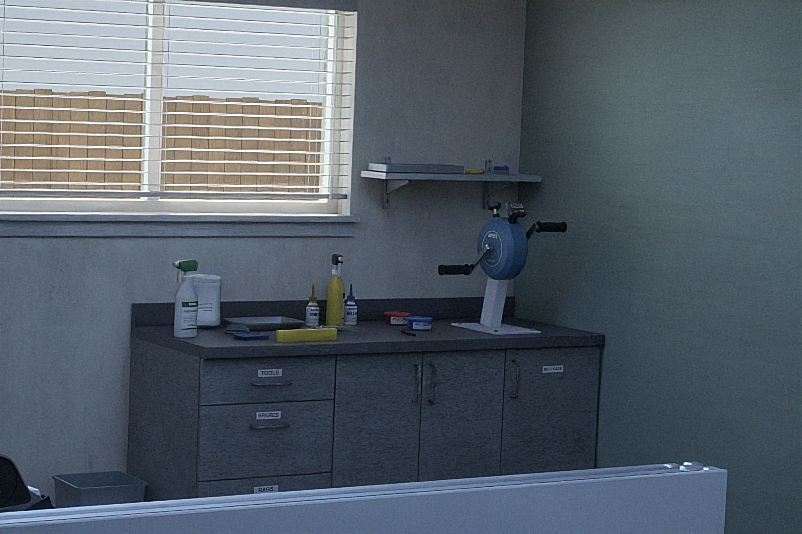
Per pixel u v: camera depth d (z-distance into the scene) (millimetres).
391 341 6915
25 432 6916
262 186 7310
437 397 7052
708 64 6876
